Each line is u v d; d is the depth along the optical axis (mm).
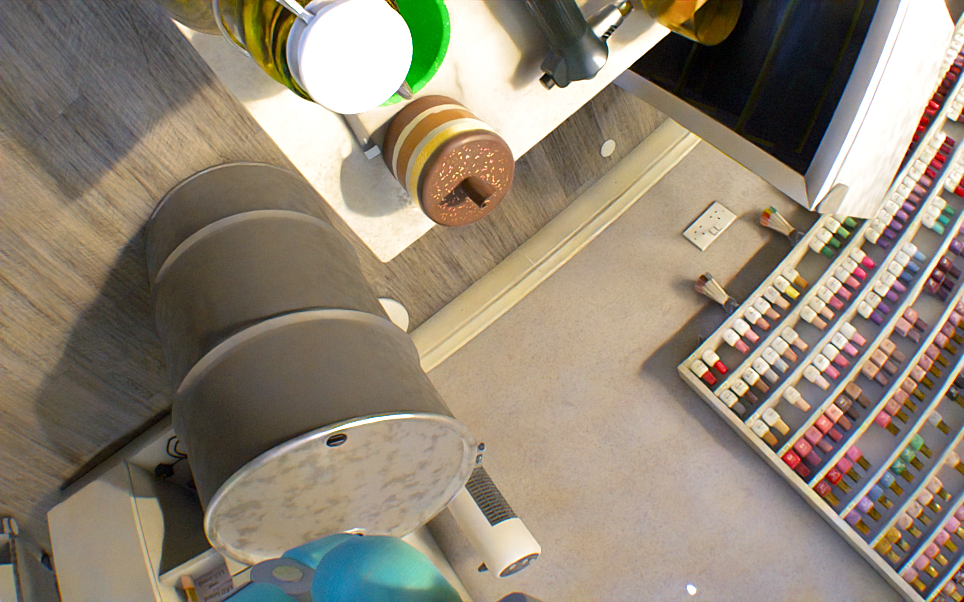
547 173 1804
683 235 1674
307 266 1067
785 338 1279
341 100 122
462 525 1202
